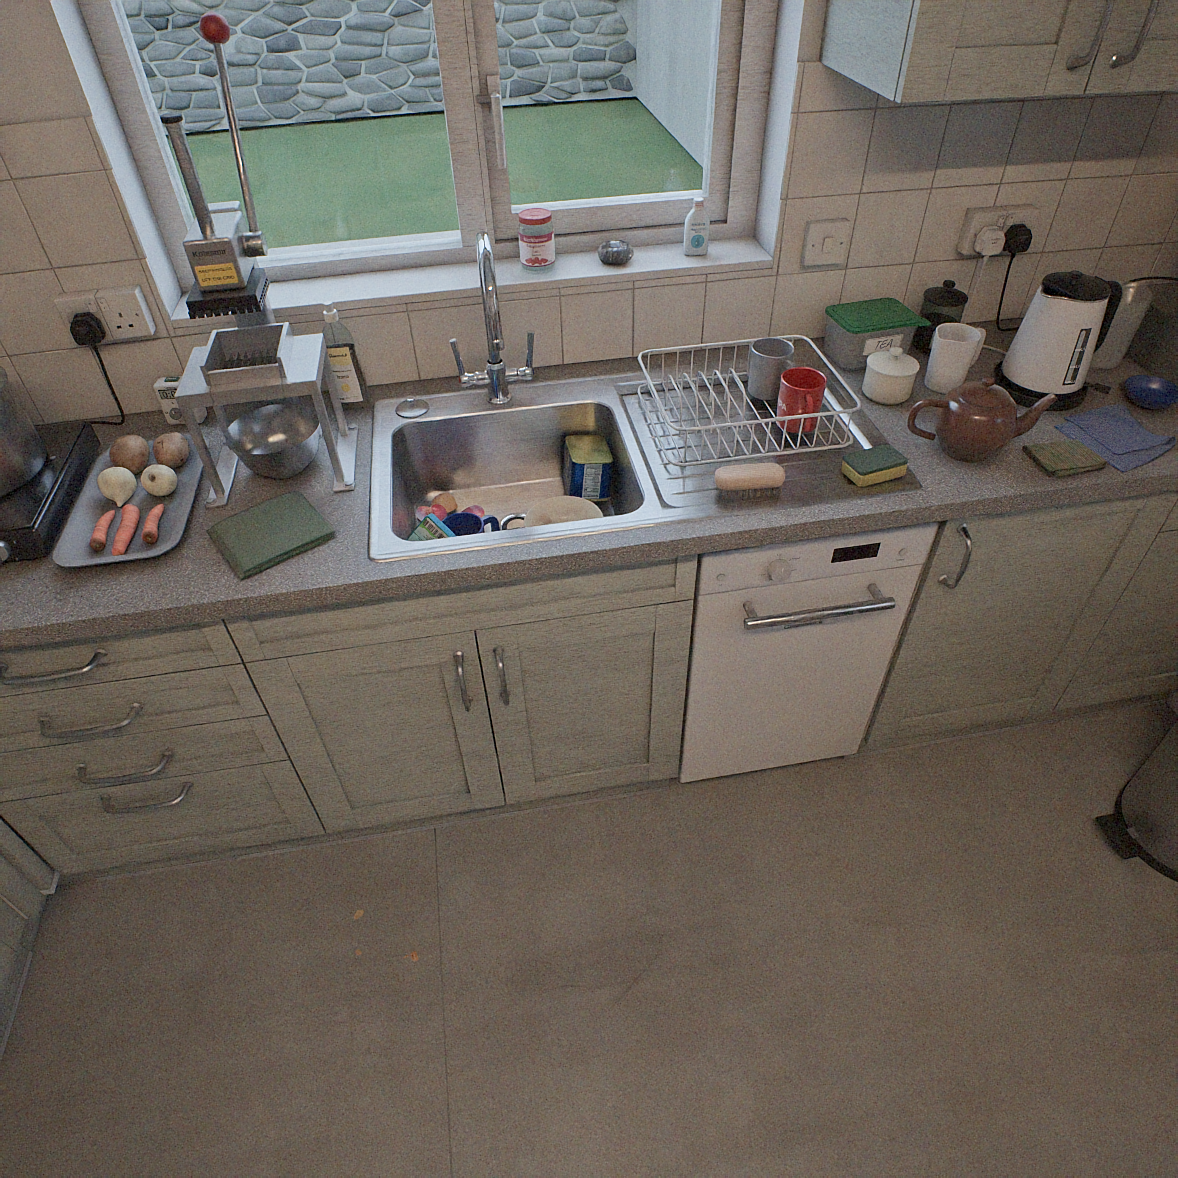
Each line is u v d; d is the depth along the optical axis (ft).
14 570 4.249
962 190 5.305
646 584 4.702
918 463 4.734
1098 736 6.866
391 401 5.373
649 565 4.603
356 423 5.205
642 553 4.316
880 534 4.736
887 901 5.879
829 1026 5.275
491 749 5.486
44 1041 5.299
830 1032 5.248
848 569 4.894
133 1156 4.814
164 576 4.182
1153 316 5.329
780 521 4.377
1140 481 4.602
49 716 4.598
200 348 4.552
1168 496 4.929
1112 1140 4.740
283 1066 5.177
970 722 6.337
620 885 6.029
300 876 6.138
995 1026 5.236
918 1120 4.864
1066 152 5.240
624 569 4.590
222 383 4.240
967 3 3.664
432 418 5.214
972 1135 4.795
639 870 6.112
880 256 5.532
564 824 6.410
